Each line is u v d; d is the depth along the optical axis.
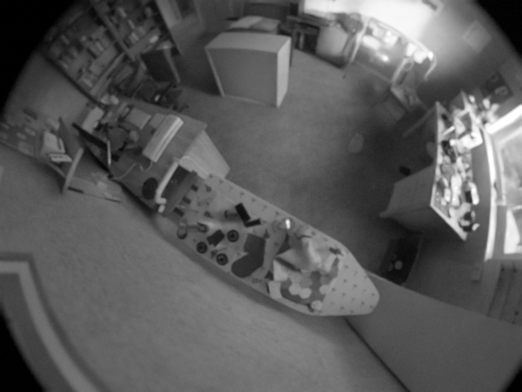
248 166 1.667
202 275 0.656
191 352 0.255
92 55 0.661
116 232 0.470
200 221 0.713
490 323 0.143
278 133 1.715
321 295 0.668
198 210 0.721
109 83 1.167
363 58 1.735
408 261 1.431
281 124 1.731
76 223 0.301
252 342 0.401
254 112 1.757
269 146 1.695
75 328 0.100
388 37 1.007
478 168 0.874
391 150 1.693
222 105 1.780
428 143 1.467
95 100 1.191
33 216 0.129
